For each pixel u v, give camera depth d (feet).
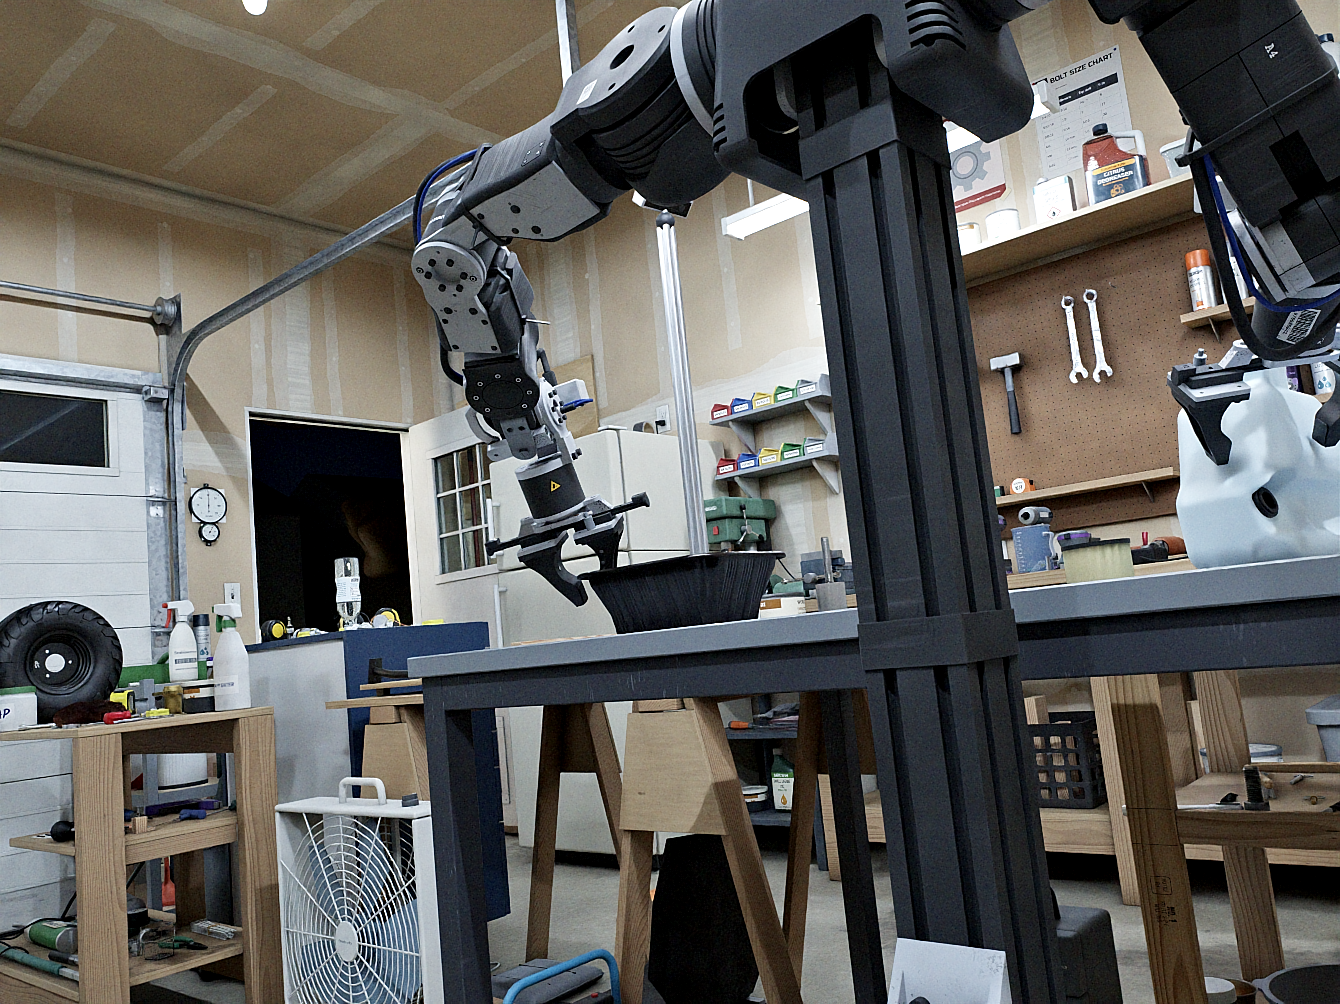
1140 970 7.534
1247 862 5.722
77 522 13.656
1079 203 11.567
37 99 12.854
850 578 11.329
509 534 13.987
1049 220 10.848
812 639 2.581
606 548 3.406
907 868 1.810
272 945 8.242
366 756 7.777
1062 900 9.506
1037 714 10.478
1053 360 11.632
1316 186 1.812
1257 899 5.686
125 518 14.115
